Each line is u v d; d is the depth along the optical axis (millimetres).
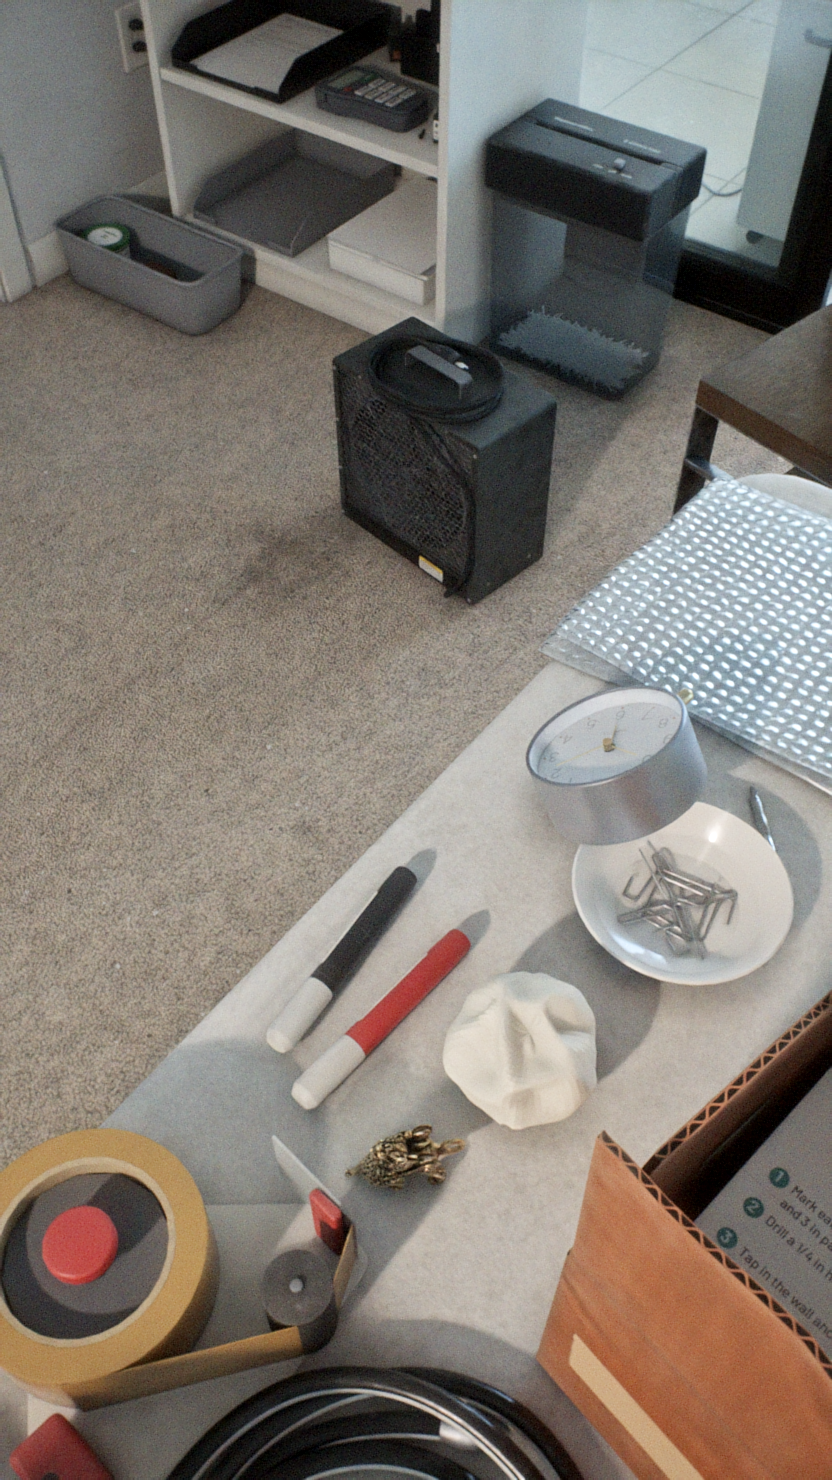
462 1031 632
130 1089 1440
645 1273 395
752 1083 406
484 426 1731
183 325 2378
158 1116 651
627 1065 669
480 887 740
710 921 716
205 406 2254
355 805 1696
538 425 1773
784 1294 538
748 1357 362
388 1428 550
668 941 708
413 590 1958
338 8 2362
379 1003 673
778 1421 373
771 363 1583
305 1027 668
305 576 1977
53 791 1709
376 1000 693
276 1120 650
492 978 647
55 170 2415
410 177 2595
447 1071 634
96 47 2361
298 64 2168
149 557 2004
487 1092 616
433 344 1803
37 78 2288
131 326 2413
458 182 2072
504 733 813
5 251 2392
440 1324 588
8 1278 560
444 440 1766
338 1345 582
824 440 1485
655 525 2055
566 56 2163
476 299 2298
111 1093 1437
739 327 2417
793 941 717
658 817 707
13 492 2103
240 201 2528
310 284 2415
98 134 2459
